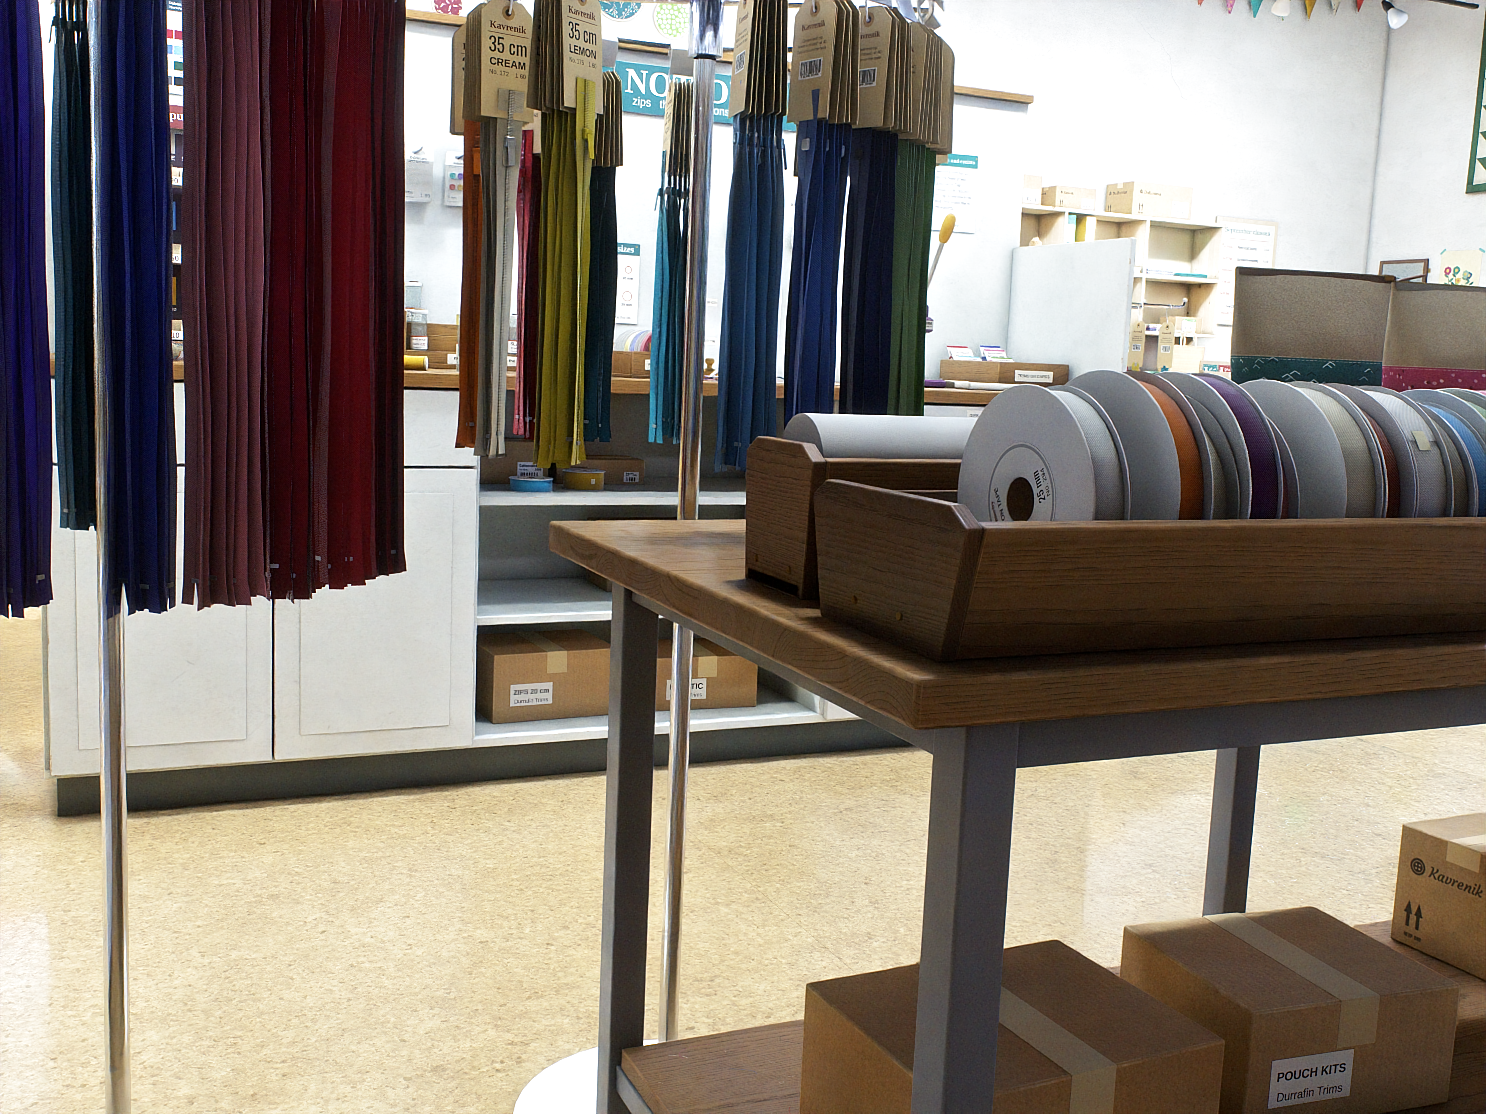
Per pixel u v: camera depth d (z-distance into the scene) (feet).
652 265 11.956
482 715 10.828
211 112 3.959
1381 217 31.559
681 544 4.457
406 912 7.955
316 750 9.682
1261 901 8.692
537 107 4.697
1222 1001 4.680
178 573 9.159
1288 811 10.529
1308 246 31.190
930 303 13.099
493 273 4.931
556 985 7.126
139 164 3.856
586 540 4.542
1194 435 3.109
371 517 4.590
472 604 9.989
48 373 3.904
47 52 9.938
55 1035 6.404
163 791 9.512
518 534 11.797
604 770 10.802
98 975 7.015
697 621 3.706
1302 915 5.379
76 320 5.417
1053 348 12.834
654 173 11.854
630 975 5.018
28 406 3.849
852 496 3.169
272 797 9.811
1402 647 3.247
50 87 9.975
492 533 11.706
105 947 4.934
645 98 11.714
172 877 8.315
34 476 3.889
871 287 4.902
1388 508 3.341
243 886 8.227
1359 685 3.190
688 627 4.358
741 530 4.882
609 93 5.984
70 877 8.248
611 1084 5.046
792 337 4.779
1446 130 30.009
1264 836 9.930
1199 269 29.685
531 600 10.858
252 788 9.748
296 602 9.495
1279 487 3.143
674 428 6.333
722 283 12.235
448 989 7.030
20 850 8.637
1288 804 10.703
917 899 8.480
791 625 3.208
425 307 11.236
